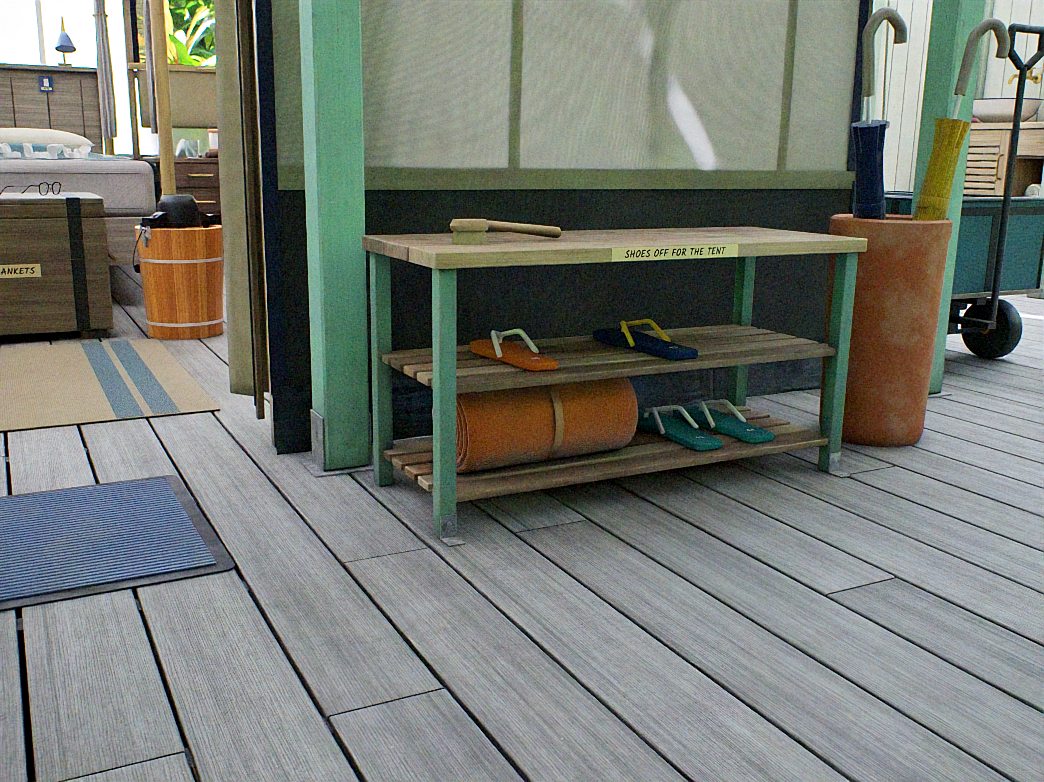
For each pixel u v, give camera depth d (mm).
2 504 1725
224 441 2144
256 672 1197
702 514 1749
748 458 2081
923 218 2141
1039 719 1122
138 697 1138
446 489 1602
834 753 1051
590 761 1031
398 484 1883
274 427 2053
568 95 2219
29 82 5297
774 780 1004
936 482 1944
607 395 1788
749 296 2177
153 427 2253
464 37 2063
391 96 2024
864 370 2147
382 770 1010
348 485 1873
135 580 1438
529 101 2179
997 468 2039
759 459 2075
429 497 1814
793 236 1920
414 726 1089
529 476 1716
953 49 2438
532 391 1728
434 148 2083
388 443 1856
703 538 1640
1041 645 1301
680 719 1111
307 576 1469
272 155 1943
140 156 5714
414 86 2038
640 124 2314
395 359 1770
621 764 1026
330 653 1245
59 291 3191
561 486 1887
